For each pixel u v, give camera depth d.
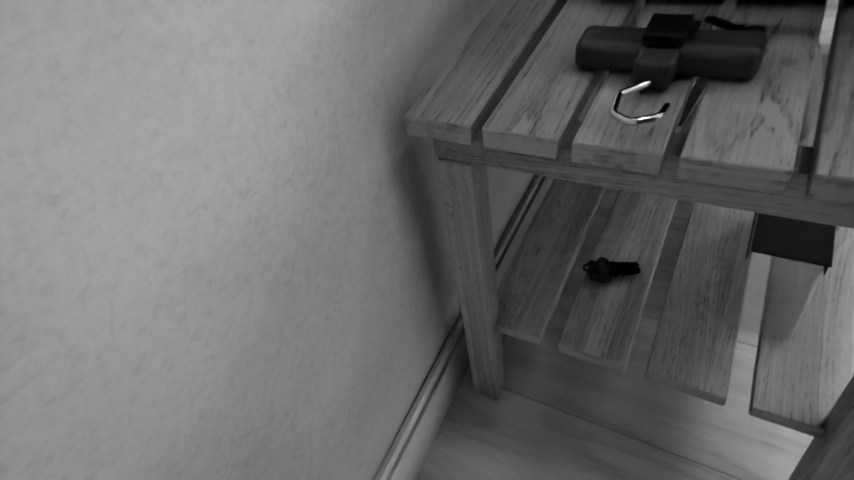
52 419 0.300
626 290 0.726
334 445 0.566
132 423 0.343
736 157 0.391
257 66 0.363
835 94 0.419
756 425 0.748
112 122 0.289
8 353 0.274
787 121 0.408
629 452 0.745
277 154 0.396
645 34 0.451
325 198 0.457
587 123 0.443
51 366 0.292
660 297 0.898
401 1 0.493
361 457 0.627
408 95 0.539
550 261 0.777
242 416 0.430
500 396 0.822
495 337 0.735
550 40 0.539
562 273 0.760
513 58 0.529
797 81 0.436
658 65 0.439
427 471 0.766
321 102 0.426
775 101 0.424
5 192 0.256
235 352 0.406
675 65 0.438
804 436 0.733
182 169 0.330
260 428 0.453
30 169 0.262
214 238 0.363
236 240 0.380
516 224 0.929
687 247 0.759
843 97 0.415
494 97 0.502
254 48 0.358
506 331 0.720
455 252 0.627
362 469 0.636
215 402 0.400
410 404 0.719
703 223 0.783
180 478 0.389
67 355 0.298
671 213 0.804
